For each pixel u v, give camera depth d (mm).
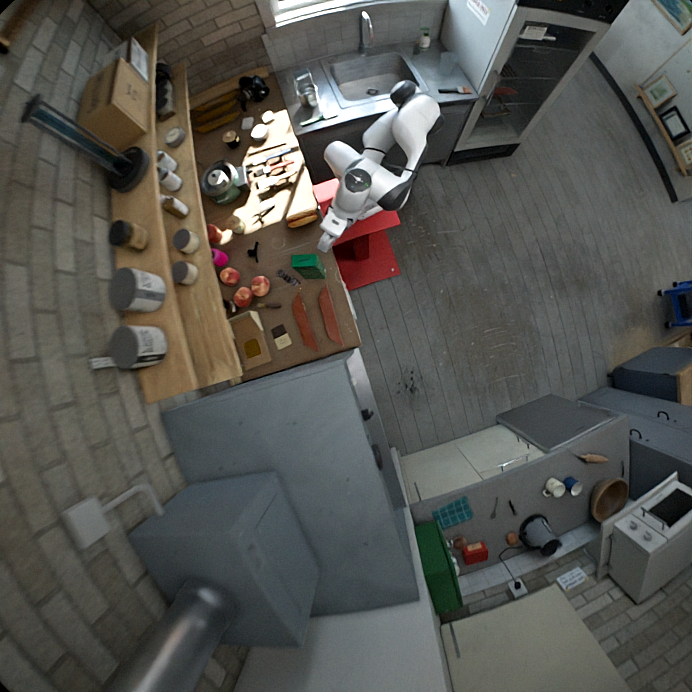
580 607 814
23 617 175
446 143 1787
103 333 641
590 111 2013
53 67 381
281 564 575
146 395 729
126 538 494
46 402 419
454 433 2241
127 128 640
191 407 772
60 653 191
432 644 571
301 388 751
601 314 2121
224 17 832
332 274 1354
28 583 223
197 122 1361
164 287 710
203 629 365
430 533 1125
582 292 2128
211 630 376
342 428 748
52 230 489
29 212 412
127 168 664
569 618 628
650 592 622
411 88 713
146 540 481
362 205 725
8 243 358
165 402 834
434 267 2204
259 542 539
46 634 194
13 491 281
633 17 1032
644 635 487
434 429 2249
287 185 1341
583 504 1305
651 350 1935
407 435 2263
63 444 432
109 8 494
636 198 2030
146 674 221
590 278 2116
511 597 1077
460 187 2162
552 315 2156
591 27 635
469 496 1344
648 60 1263
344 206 719
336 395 746
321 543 766
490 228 2167
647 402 1514
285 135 1340
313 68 1303
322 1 936
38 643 168
